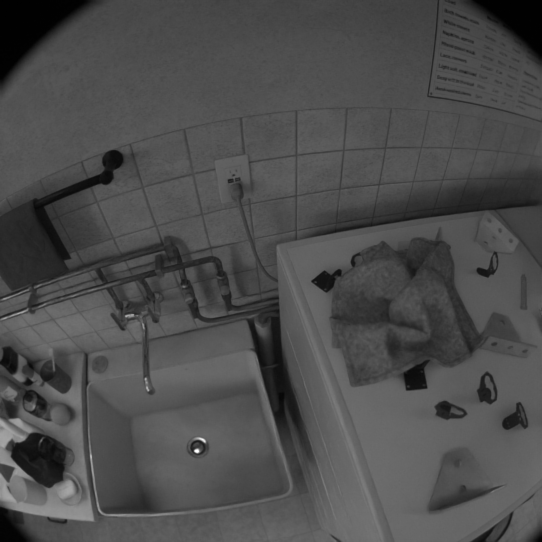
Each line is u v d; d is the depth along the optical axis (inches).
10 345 32.82
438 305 20.99
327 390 20.82
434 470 16.03
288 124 23.22
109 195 23.41
